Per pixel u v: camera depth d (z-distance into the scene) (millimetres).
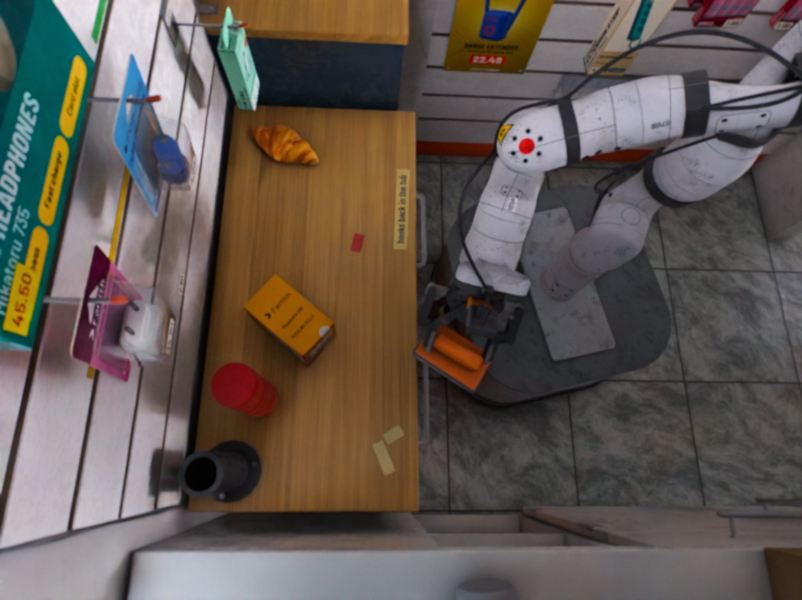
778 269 1567
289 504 777
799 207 1482
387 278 893
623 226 860
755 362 1474
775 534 795
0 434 371
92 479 498
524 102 1370
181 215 721
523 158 582
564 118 564
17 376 387
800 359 1485
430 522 1218
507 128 584
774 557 645
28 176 235
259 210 917
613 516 1033
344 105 995
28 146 235
